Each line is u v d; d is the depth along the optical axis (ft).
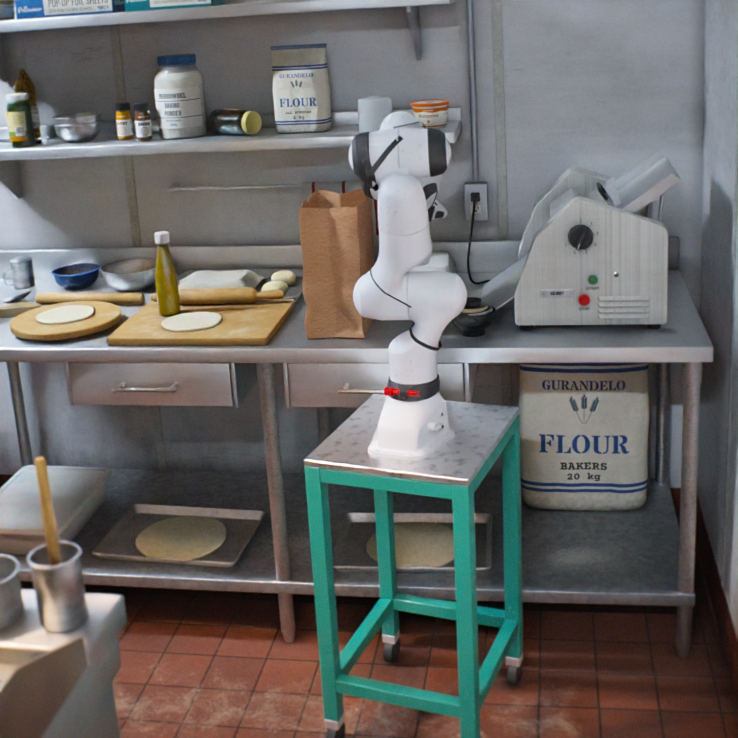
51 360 9.847
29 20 10.751
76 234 12.225
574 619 10.368
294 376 9.509
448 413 8.824
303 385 9.516
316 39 11.218
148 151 10.888
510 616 9.239
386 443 8.125
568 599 9.663
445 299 8.016
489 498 11.505
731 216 9.220
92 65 11.693
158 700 9.533
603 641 9.985
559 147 11.079
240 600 11.078
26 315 10.513
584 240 9.126
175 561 10.514
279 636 10.409
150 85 11.640
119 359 9.727
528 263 9.327
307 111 10.816
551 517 11.008
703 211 10.888
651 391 11.562
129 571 10.463
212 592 11.258
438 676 9.645
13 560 5.419
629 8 10.620
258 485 12.152
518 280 9.506
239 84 11.474
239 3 11.204
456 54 11.018
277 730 9.051
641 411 10.777
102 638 5.226
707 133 10.508
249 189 11.748
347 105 11.338
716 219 10.051
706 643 9.829
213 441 12.592
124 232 12.120
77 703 4.924
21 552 10.833
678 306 9.898
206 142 10.763
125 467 12.879
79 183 12.063
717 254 10.027
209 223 11.923
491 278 11.209
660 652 9.753
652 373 11.511
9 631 5.229
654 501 11.184
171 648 10.308
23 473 11.994
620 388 10.693
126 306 11.024
